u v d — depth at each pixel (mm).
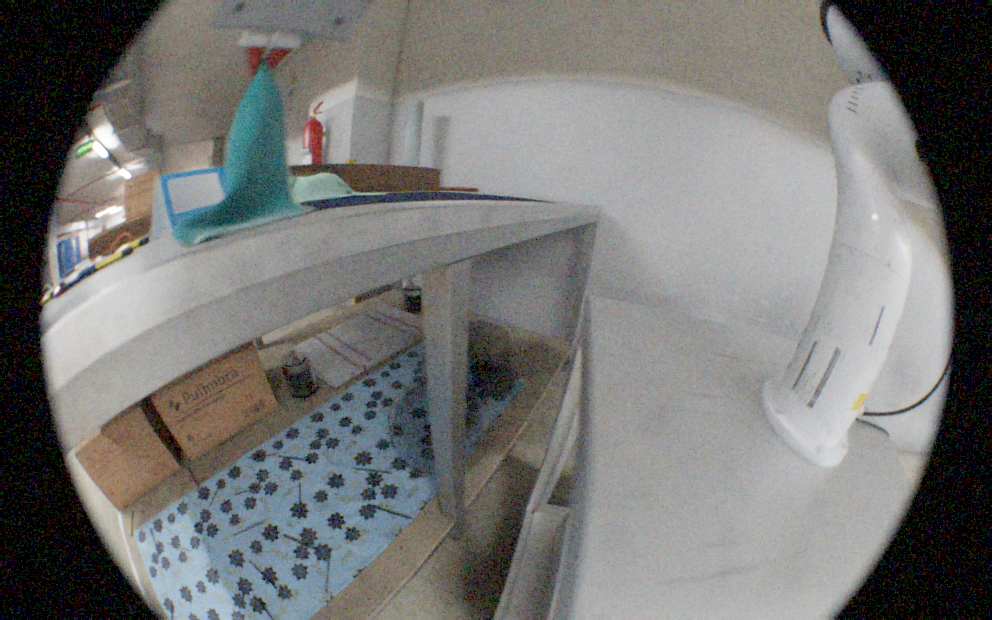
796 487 84
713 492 104
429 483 608
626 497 111
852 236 76
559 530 486
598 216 1069
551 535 505
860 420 100
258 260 104
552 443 453
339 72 1159
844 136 56
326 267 160
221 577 180
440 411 375
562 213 536
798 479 88
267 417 675
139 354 54
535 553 463
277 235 110
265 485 468
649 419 163
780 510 75
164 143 2071
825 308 111
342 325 1204
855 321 78
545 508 575
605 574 75
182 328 79
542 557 453
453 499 474
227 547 261
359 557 390
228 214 117
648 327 296
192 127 2277
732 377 206
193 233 91
